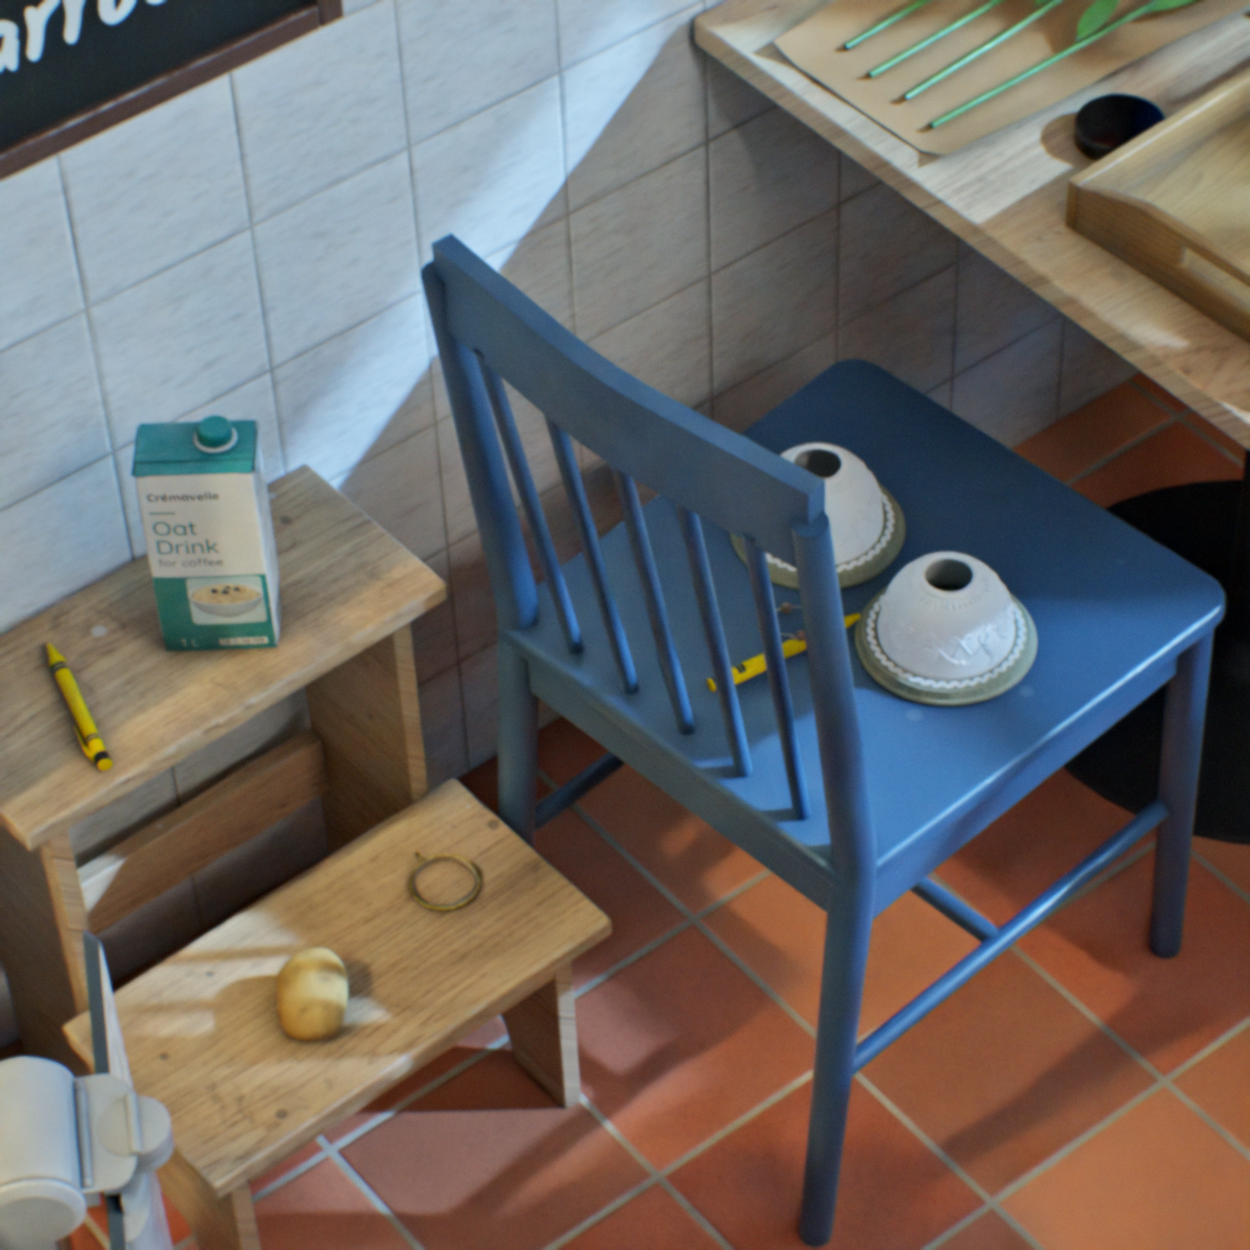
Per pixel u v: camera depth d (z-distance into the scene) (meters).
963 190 2.789
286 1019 2.826
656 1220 3.019
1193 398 2.636
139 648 2.809
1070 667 2.829
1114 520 2.942
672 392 3.241
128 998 2.884
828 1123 2.885
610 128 2.979
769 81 2.902
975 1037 3.143
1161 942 3.183
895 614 2.805
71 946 2.826
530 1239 3.010
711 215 3.131
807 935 3.228
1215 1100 3.089
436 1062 3.141
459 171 2.891
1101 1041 3.137
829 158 3.192
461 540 3.168
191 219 2.730
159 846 3.047
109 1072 2.098
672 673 2.724
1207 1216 3.007
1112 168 2.739
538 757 3.387
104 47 2.552
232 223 2.760
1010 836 3.303
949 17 2.941
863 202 3.261
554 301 3.061
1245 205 2.753
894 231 3.318
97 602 2.846
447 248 2.553
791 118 3.125
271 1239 3.017
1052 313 3.567
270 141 2.736
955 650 2.790
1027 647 2.829
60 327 2.707
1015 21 2.936
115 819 3.082
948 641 2.786
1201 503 3.585
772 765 2.766
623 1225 3.017
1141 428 3.678
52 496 2.805
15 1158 1.995
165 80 2.597
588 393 2.473
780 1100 3.102
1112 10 2.913
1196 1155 3.050
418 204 2.882
